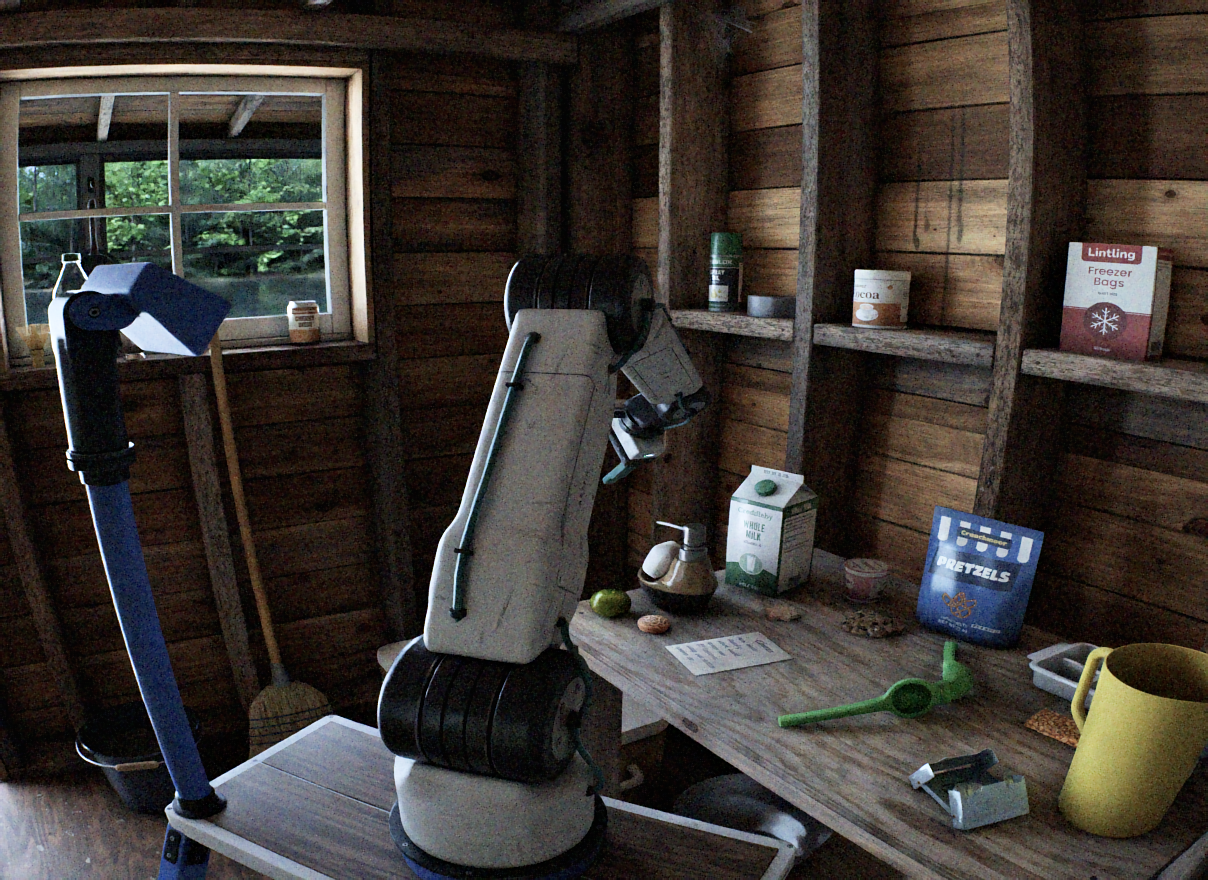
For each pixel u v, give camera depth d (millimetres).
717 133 1767
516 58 1863
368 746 869
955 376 1448
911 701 996
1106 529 1254
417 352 2164
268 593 2144
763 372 1853
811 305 1496
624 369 973
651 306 754
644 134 2027
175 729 697
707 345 1921
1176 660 747
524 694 601
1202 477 1107
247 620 2134
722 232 1724
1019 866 685
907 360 1529
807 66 1372
